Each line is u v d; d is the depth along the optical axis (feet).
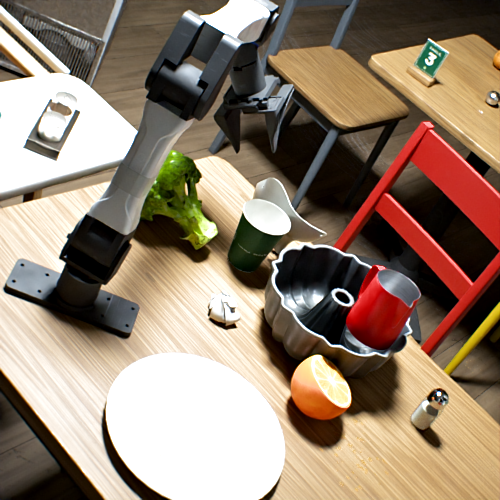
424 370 5.553
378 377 5.322
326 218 10.978
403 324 5.034
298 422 4.783
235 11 4.603
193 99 4.275
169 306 5.010
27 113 5.763
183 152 10.708
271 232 5.556
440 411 5.336
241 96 5.244
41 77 6.045
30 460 6.837
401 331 5.287
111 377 4.468
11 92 5.854
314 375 4.685
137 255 5.205
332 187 11.561
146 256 5.231
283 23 9.896
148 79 4.290
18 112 5.731
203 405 4.556
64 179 5.440
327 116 9.689
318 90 9.948
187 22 4.258
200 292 5.203
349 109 9.931
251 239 5.335
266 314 5.133
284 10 9.854
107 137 5.941
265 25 4.893
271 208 5.519
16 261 4.766
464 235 12.098
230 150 11.176
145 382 4.490
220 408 4.590
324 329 5.204
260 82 5.220
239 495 4.214
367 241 10.992
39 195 6.698
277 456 4.474
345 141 12.600
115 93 11.013
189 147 10.839
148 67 11.795
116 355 4.586
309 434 4.754
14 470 6.719
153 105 4.317
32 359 4.342
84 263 4.589
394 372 5.417
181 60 4.298
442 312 10.569
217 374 4.719
